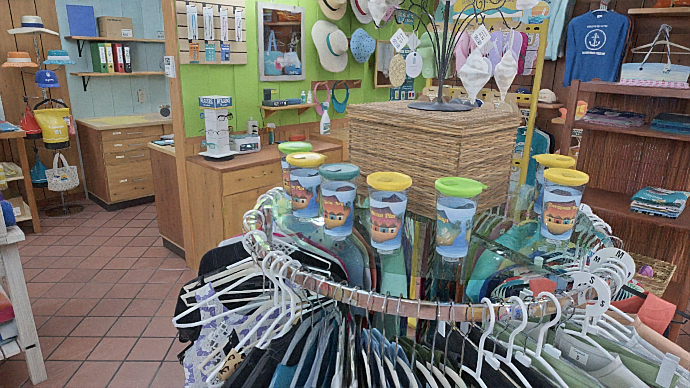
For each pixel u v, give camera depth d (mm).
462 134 954
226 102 2823
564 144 1899
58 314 2642
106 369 2201
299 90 3579
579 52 3657
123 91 4726
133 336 2465
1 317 1989
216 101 2750
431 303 749
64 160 4081
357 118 1172
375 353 874
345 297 796
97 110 4578
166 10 2723
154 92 4975
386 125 1102
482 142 1020
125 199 4383
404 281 1446
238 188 2826
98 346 2370
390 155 1112
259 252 928
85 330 2501
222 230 2836
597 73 3610
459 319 752
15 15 3897
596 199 1967
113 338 2440
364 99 4197
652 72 3361
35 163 4035
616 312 998
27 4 3943
